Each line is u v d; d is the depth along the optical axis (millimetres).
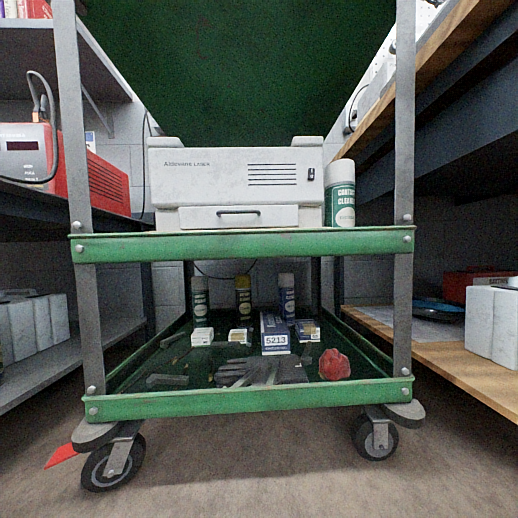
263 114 494
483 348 387
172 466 340
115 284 800
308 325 505
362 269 843
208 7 279
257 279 825
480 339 392
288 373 356
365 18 298
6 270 778
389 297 856
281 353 443
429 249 852
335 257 804
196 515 274
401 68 269
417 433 387
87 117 759
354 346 466
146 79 388
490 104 311
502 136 297
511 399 280
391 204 833
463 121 351
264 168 321
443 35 307
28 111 749
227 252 268
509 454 342
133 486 312
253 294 828
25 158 411
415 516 266
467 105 344
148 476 325
